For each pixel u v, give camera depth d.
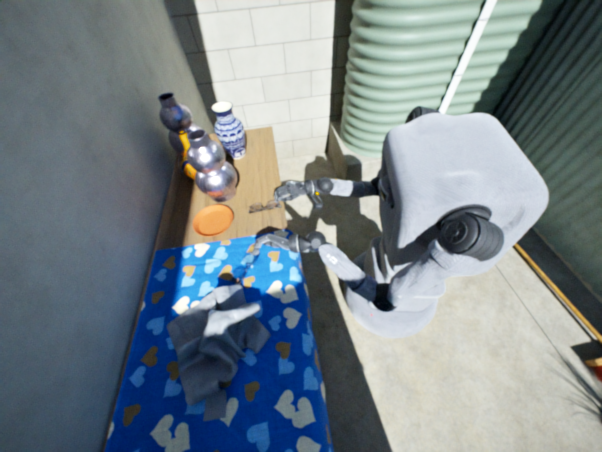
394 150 0.746
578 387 1.262
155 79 1.158
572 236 1.593
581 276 1.579
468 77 1.474
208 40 1.622
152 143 1.035
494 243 0.535
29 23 0.568
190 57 1.682
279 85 1.921
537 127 1.691
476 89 1.547
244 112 2.051
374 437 1.182
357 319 1.470
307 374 0.637
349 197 2.132
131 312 0.750
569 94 1.497
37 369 0.472
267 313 0.738
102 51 0.808
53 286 0.526
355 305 1.421
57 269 0.540
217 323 0.619
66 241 0.572
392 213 0.872
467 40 1.318
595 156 1.412
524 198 0.557
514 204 0.564
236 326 0.673
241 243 0.897
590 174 1.454
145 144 0.979
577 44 1.414
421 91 1.508
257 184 1.084
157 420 0.597
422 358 1.371
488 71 1.472
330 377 1.337
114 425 0.595
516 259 1.704
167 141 1.180
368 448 1.160
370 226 1.934
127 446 0.571
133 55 0.997
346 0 1.569
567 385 1.269
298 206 2.097
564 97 1.513
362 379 1.325
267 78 1.866
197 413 0.601
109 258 0.695
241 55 1.719
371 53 1.375
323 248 0.751
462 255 0.559
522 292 1.565
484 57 1.403
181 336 0.706
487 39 1.333
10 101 0.499
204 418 0.590
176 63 1.469
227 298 0.713
